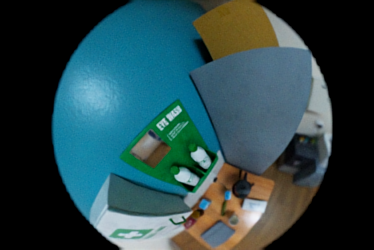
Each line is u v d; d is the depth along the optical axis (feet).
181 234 1.894
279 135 0.602
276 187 1.914
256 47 0.401
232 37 0.465
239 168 2.222
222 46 0.637
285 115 0.432
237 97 0.751
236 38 0.451
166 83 0.788
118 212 0.173
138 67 0.529
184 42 0.768
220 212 1.301
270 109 0.545
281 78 0.286
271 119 0.596
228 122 1.142
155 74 0.675
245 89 0.620
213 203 1.614
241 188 1.184
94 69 0.210
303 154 0.923
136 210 0.321
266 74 0.371
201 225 1.124
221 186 1.945
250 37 0.342
